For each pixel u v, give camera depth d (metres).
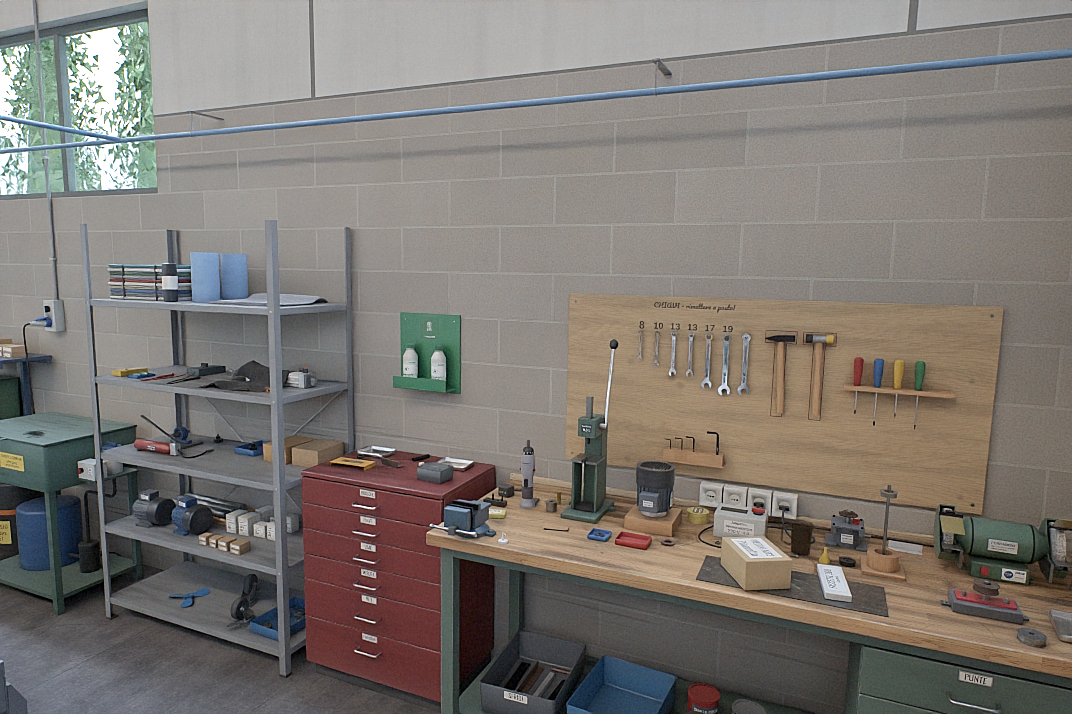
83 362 4.165
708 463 2.598
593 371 2.802
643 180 2.649
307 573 2.953
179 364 3.791
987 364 2.239
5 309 4.430
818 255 2.425
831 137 2.367
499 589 3.126
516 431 2.999
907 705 1.850
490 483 3.003
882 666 1.864
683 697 2.641
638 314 2.698
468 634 2.906
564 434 2.906
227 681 2.993
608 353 2.767
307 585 2.961
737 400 2.579
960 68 2.194
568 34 2.706
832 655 2.558
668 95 2.575
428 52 2.968
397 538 2.732
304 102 3.269
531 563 2.220
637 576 2.074
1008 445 2.255
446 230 3.030
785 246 2.467
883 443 2.391
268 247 2.786
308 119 3.271
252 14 3.338
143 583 3.639
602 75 2.669
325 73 3.201
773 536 2.392
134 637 3.333
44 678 2.994
